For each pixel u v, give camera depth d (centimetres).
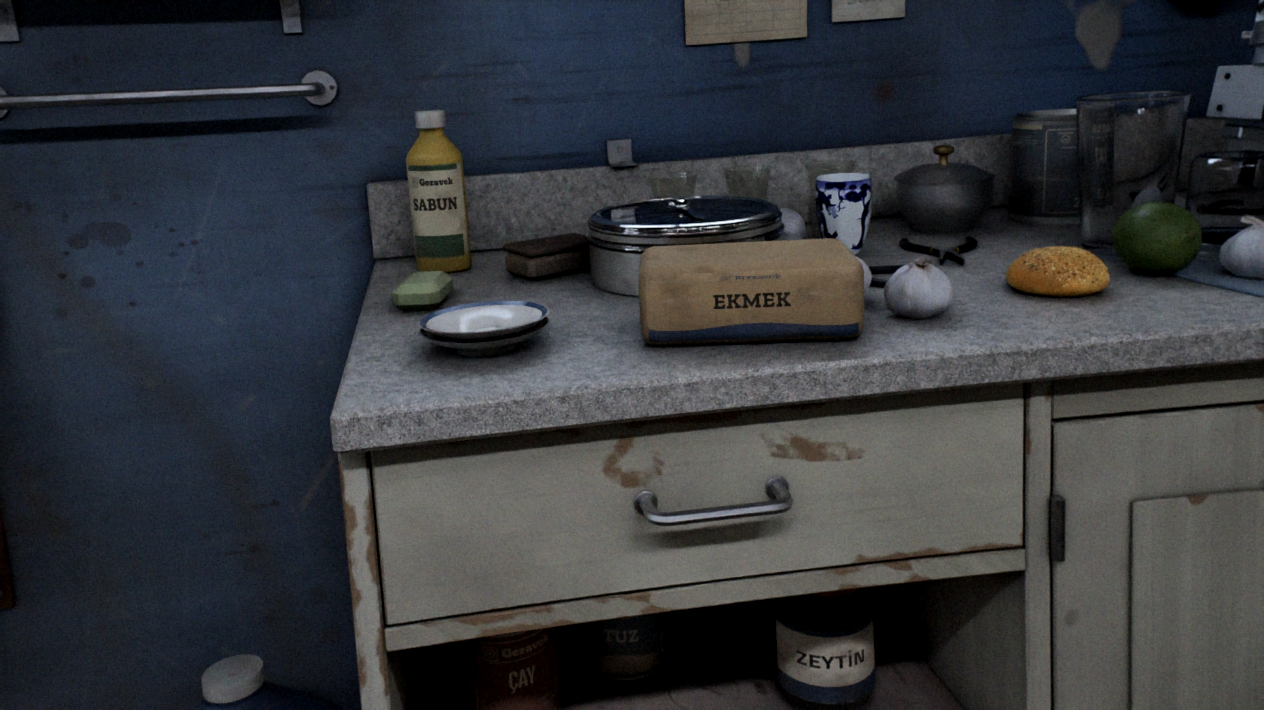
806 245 85.3
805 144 131.6
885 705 98.7
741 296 80.2
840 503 81.1
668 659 107.0
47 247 120.7
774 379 75.7
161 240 122.3
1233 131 103.5
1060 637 86.1
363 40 121.3
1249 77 100.3
